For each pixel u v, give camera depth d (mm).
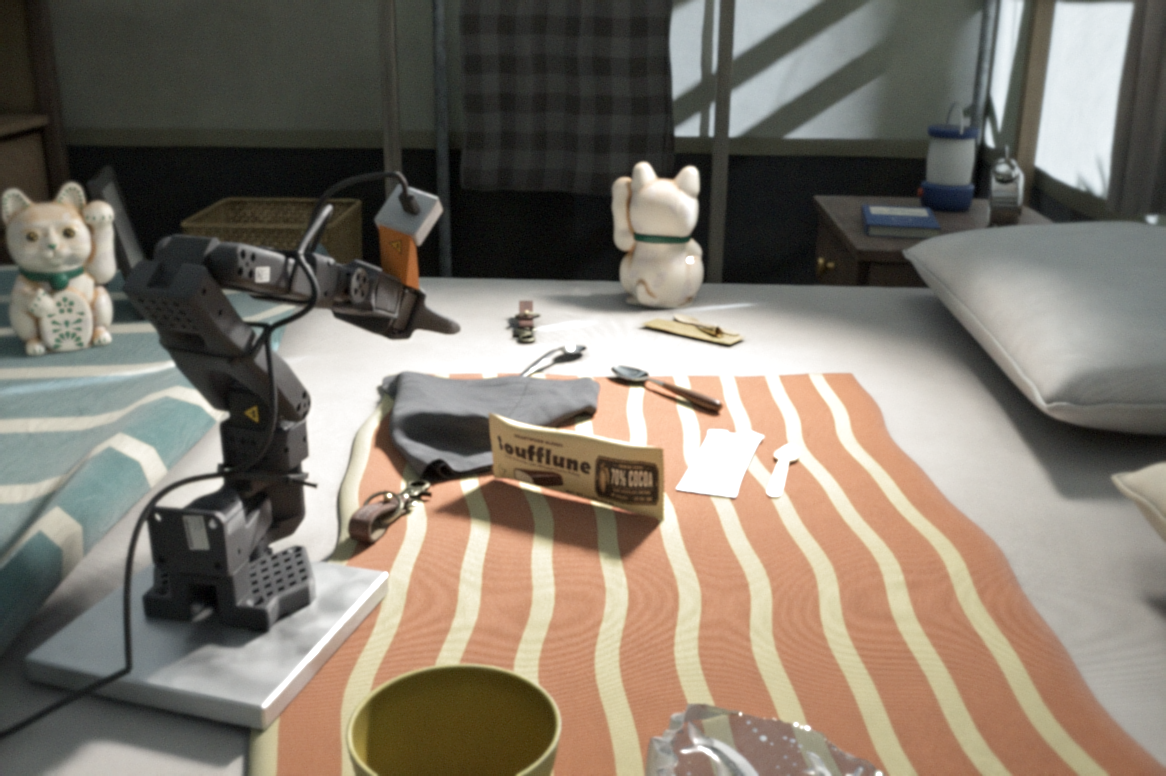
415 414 1038
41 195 2973
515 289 1569
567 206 3073
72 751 628
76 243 1257
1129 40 1553
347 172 3067
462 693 586
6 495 921
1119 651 733
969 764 623
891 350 1327
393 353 1301
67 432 1050
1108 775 613
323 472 987
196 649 690
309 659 685
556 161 2791
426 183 3075
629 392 1179
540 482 940
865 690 689
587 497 924
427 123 3020
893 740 643
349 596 753
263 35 2949
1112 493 963
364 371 1241
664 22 2654
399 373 1153
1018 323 1120
